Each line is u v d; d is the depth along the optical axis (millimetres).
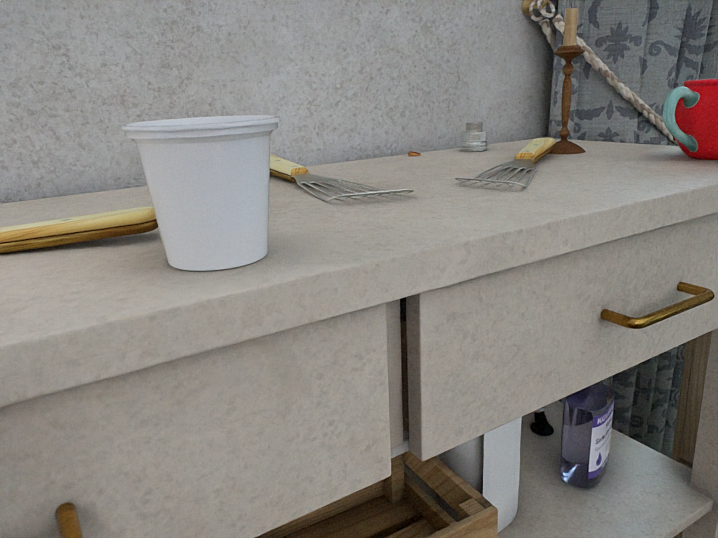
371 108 890
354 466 411
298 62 811
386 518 810
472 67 975
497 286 448
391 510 825
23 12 632
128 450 320
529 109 1067
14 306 310
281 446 374
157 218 357
